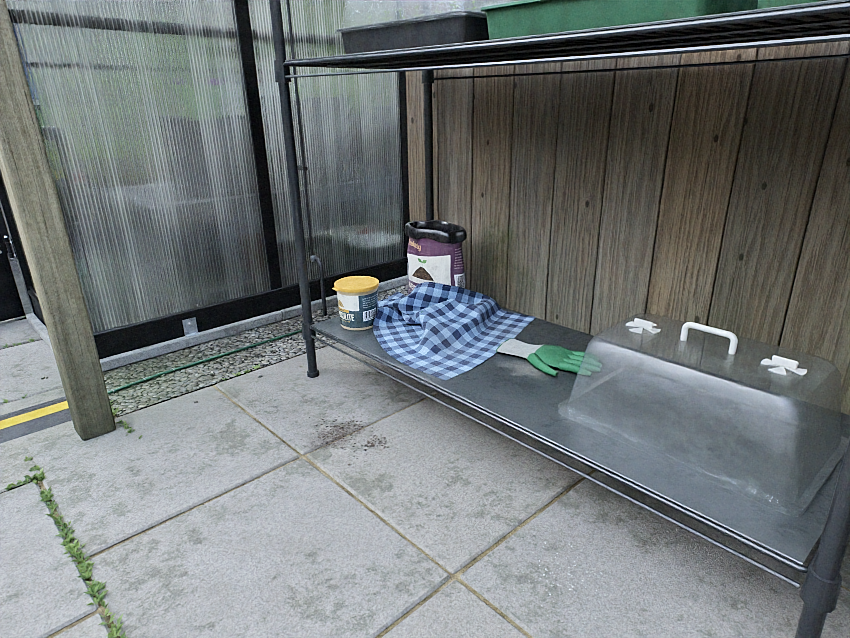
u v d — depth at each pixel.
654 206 1.277
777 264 1.129
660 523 1.038
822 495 0.862
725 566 0.945
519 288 1.625
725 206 1.171
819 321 1.103
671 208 1.251
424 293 1.558
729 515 0.822
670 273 1.290
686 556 0.965
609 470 0.923
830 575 0.712
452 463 1.210
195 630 0.846
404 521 1.048
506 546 0.989
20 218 1.130
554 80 1.378
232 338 1.862
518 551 0.978
